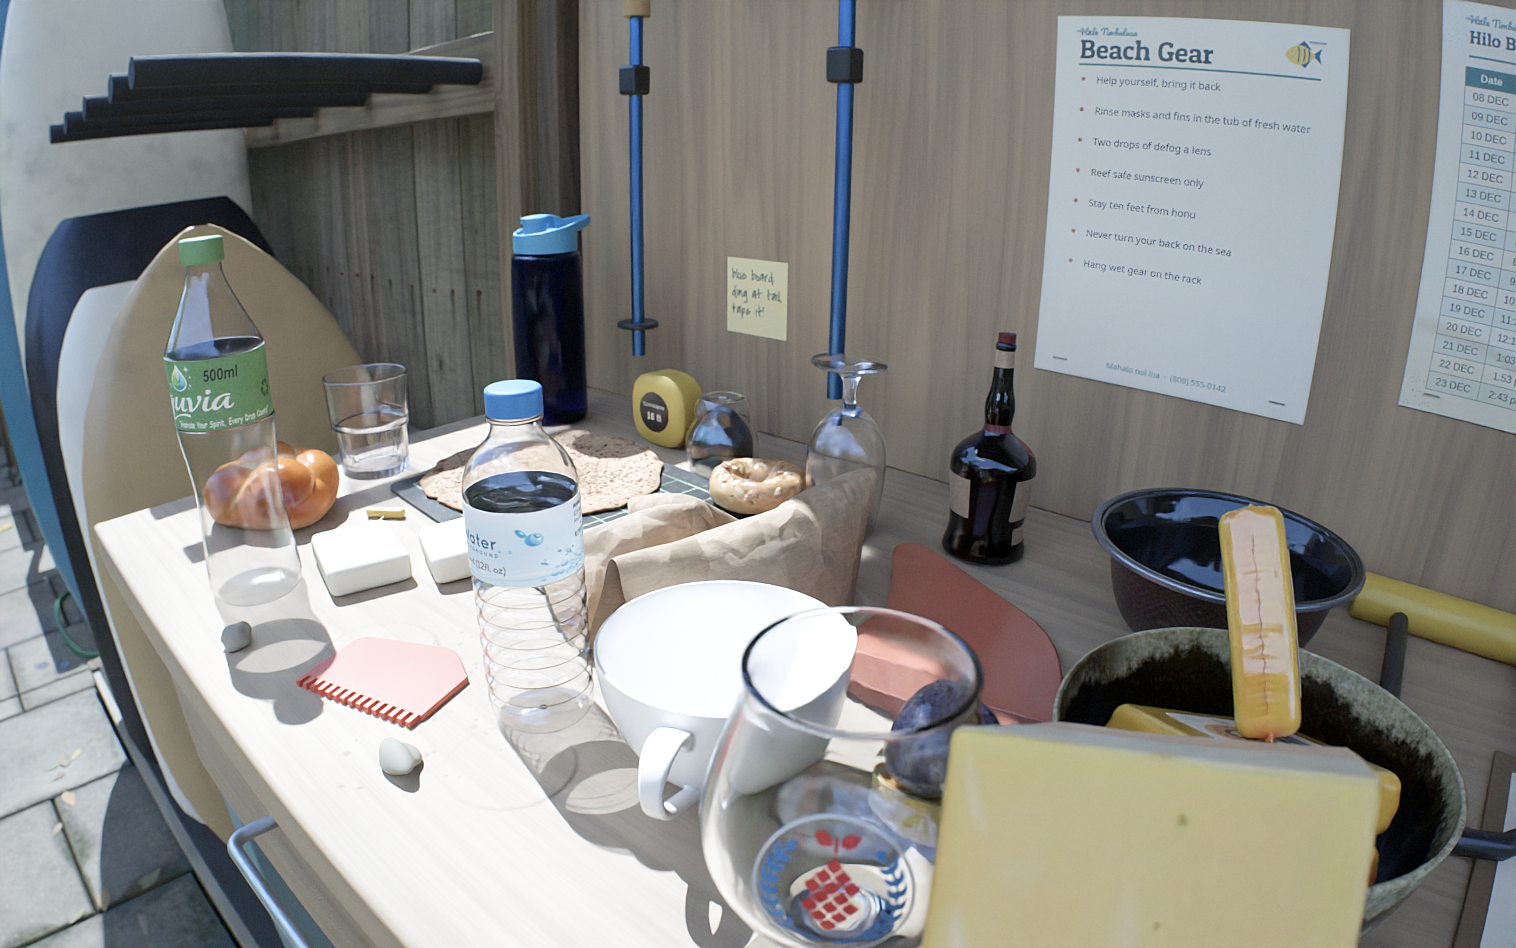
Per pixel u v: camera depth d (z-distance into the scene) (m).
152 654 1.067
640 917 0.322
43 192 1.214
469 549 0.401
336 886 0.349
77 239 1.200
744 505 0.681
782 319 0.843
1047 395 0.686
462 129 1.173
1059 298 0.655
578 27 0.925
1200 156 0.552
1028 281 0.670
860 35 0.701
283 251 1.715
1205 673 0.381
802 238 0.803
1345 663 0.480
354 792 0.381
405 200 1.319
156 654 1.071
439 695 0.454
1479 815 0.336
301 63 0.797
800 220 0.799
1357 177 0.485
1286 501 0.577
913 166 0.708
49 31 1.144
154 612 0.525
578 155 0.977
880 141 0.721
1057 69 0.601
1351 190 0.491
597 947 0.306
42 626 2.022
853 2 0.645
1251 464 0.589
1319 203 0.506
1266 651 0.289
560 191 0.972
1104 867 0.174
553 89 0.932
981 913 0.186
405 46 1.219
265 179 1.710
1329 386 0.537
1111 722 0.338
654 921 0.320
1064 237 0.638
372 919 0.322
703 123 0.841
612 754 0.420
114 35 1.238
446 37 1.145
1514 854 0.295
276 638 0.506
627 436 0.890
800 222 0.799
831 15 0.713
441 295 1.314
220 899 1.190
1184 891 0.162
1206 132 0.543
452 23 1.128
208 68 0.724
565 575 0.404
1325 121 0.487
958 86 0.659
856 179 0.747
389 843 0.352
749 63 0.784
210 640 0.498
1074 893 0.176
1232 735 0.298
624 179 0.934
